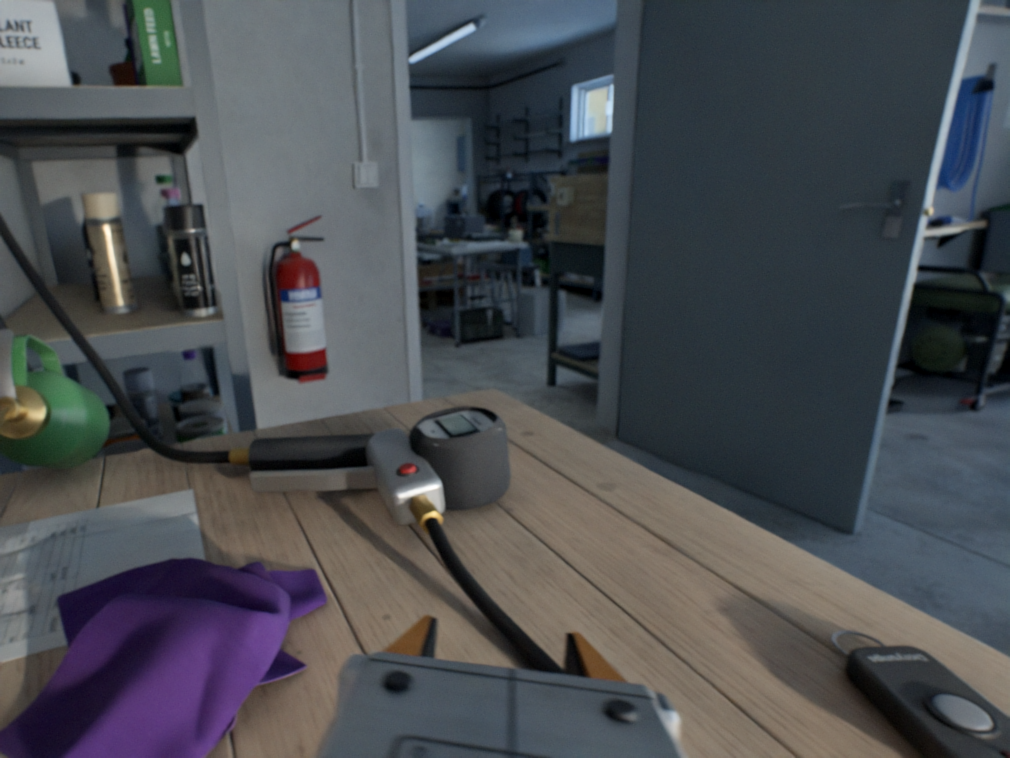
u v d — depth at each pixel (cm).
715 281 225.1
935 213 322.2
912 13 162.3
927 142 164.3
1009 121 322.4
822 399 199.9
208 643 28.6
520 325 502.0
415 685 12.6
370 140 206.6
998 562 184.4
